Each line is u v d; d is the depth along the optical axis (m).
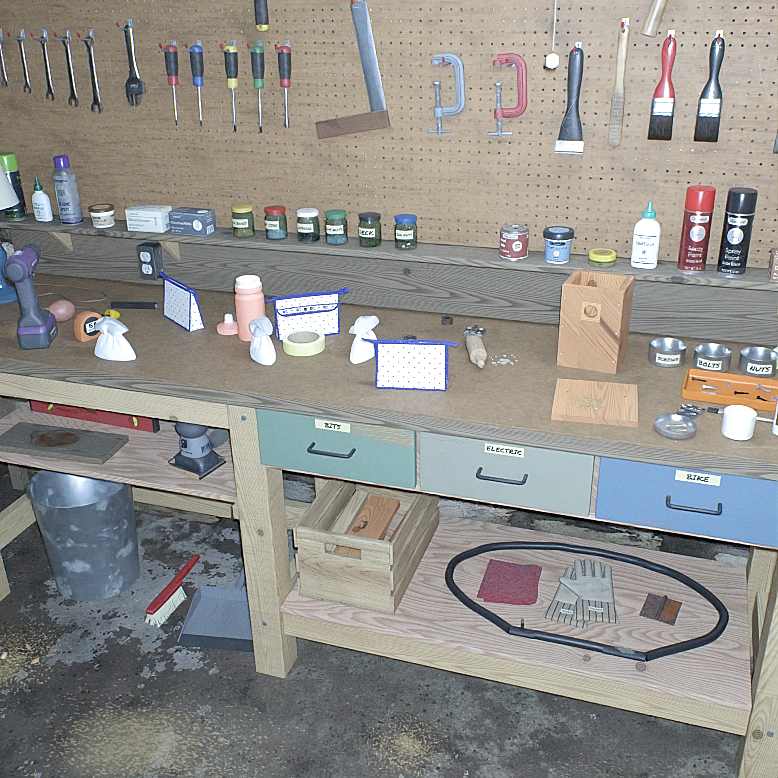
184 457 2.356
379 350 1.998
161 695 2.406
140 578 2.869
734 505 1.789
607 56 2.046
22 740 2.274
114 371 2.141
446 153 2.259
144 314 2.490
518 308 2.376
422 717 2.318
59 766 2.197
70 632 2.641
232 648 2.564
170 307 2.433
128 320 2.450
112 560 2.732
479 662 2.228
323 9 2.207
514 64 2.116
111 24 2.404
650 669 2.116
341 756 2.209
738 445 1.759
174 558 2.963
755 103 1.989
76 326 2.302
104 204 2.620
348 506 2.568
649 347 2.129
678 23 1.971
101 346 2.203
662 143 2.086
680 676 2.093
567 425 1.849
